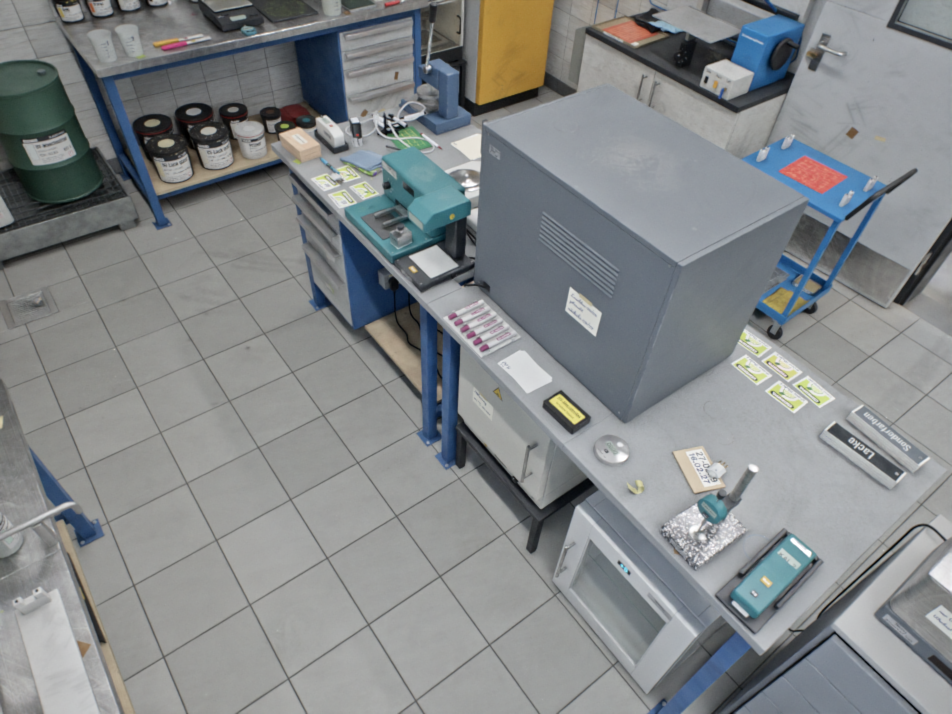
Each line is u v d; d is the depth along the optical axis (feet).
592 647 7.367
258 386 9.603
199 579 7.644
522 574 7.896
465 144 8.897
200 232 11.908
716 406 6.053
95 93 11.650
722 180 5.226
